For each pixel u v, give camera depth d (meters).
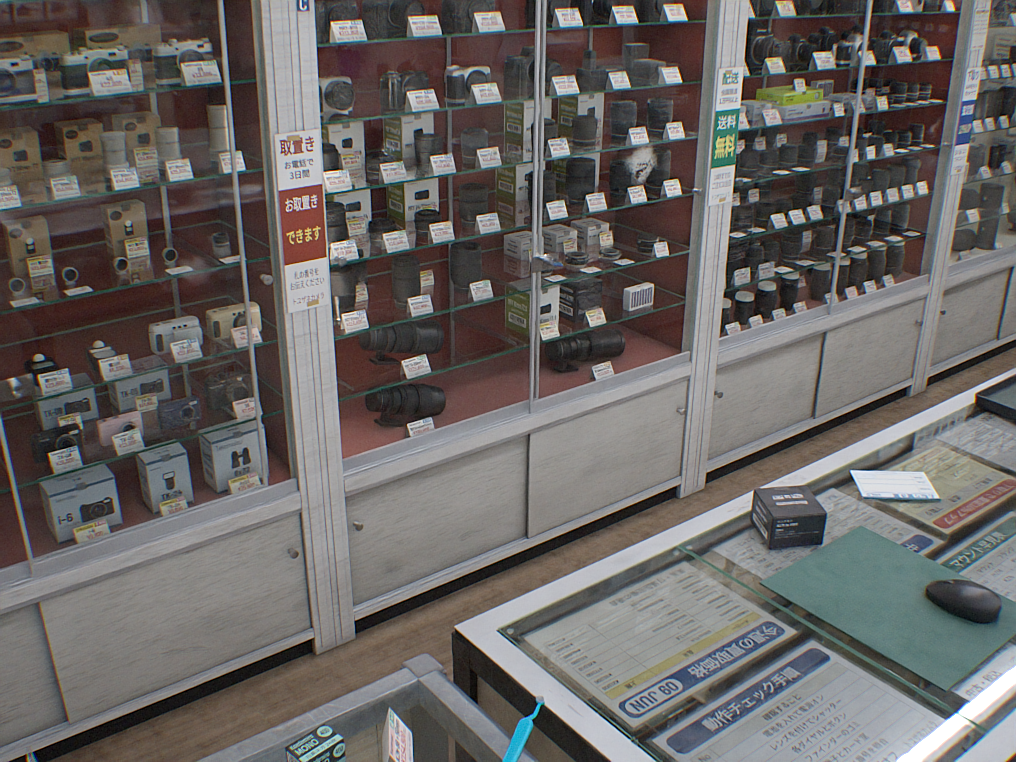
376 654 2.732
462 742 1.222
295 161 2.200
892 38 3.564
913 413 4.112
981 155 4.185
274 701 2.556
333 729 1.215
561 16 2.597
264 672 2.656
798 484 1.723
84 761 2.345
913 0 3.587
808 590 1.437
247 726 2.473
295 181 2.217
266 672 2.656
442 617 2.883
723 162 3.041
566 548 3.208
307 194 2.246
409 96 2.413
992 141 4.685
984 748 1.163
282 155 2.177
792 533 1.531
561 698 1.244
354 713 1.227
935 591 1.408
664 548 1.545
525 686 1.263
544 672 1.287
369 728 1.284
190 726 2.466
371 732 1.288
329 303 2.376
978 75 3.753
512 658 1.311
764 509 1.548
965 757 1.151
